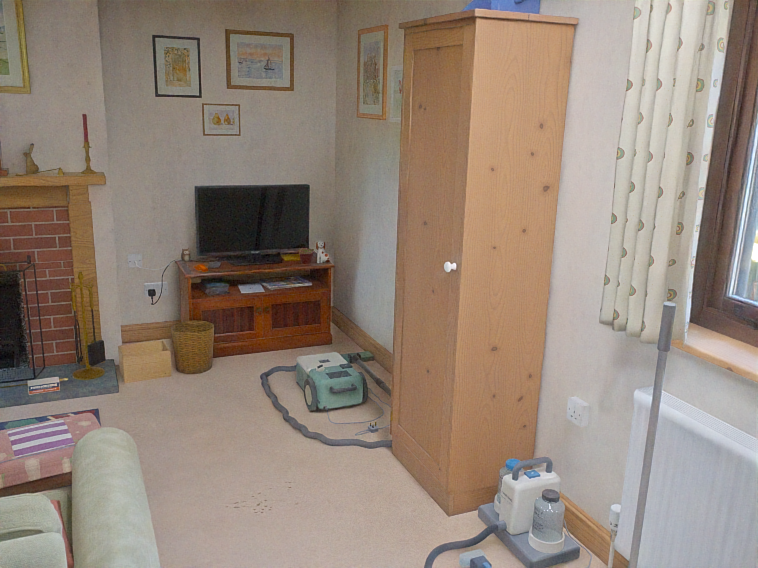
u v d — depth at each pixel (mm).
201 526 2695
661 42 1982
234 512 2791
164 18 4238
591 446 2595
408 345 3022
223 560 2503
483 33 2335
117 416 3578
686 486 2041
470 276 2555
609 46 2351
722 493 1931
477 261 2551
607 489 2532
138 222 4472
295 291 4523
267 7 4459
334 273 5086
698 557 2020
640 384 2339
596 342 2525
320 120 4779
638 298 2123
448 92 2538
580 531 2665
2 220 3785
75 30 3719
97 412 3600
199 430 3457
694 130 1975
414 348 2968
